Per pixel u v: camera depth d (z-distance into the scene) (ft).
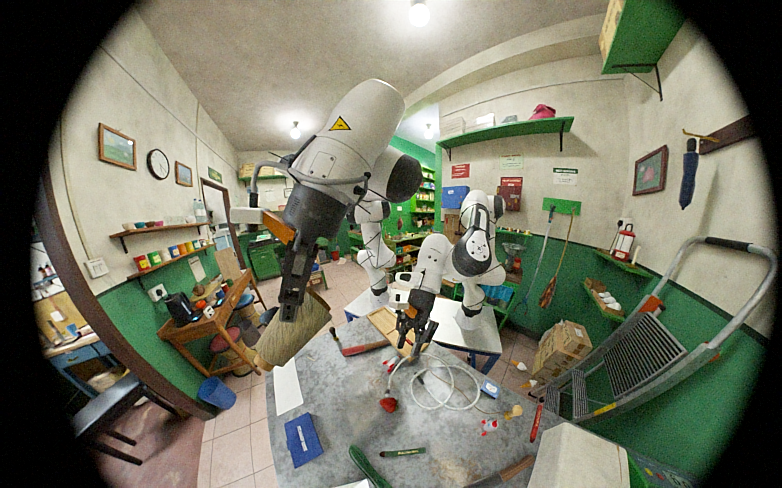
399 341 1.091
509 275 3.330
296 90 2.790
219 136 2.737
